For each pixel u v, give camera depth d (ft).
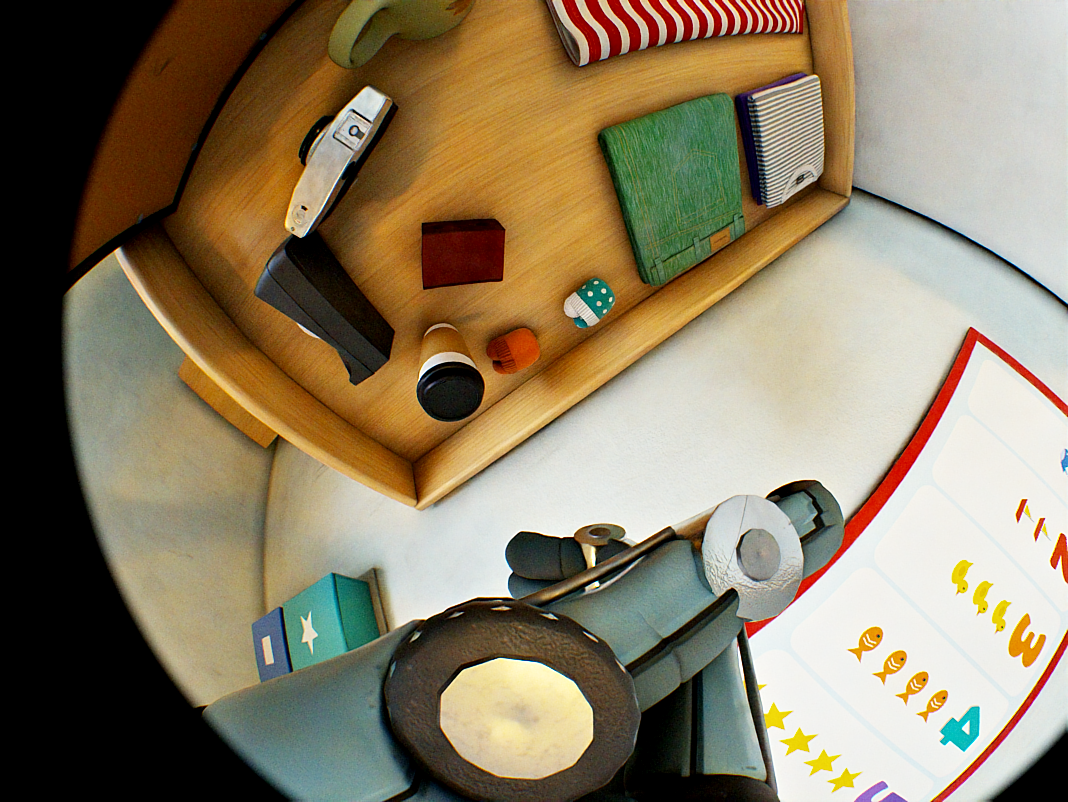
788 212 1.741
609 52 0.779
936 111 1.023
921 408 0.937
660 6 0.751
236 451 1.385
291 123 0.420
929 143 1.193
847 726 0.342
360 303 0.781
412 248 0.867
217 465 1.072
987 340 0.928
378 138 0.587
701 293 1.480
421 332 1.029
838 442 0.986
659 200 1.188
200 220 0.310
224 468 1.146
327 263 0.654
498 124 0.812
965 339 0.980
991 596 0.395
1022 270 1.013
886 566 0.646
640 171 1.074
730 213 1.432
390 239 0.808
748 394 1.218
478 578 0.966
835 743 0.311
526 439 1.352
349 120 0.412
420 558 1.051
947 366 0.986
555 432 1.339
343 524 1.230
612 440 1.248
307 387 0.813
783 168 1.396
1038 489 0.496
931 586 0.536
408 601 0.910
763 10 0.883
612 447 1.228
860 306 1.317
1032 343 0.832
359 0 0.224
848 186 1.645
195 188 0.252
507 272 1.114
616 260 1.356
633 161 1.040
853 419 1.017
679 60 0.964
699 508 0.992
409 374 1.074
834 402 1.084
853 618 0.584
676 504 1.022
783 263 1.635
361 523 1.219
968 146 0.979
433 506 1.221
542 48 0.728
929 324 1.133
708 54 0.996
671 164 1.120
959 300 1.142
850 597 0.631
